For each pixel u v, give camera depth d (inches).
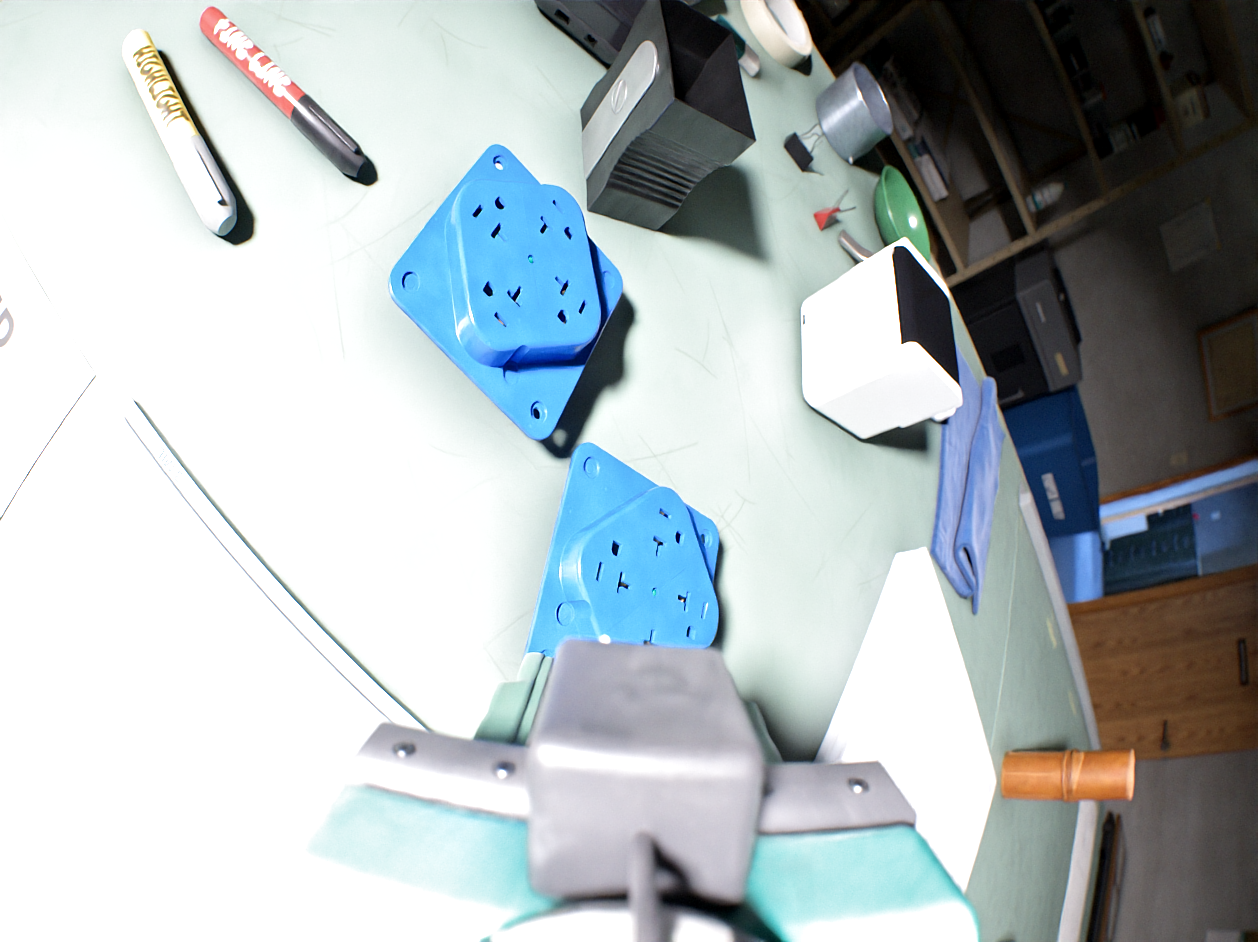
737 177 18.22
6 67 6.14
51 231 6.88
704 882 2.54
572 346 11.04
